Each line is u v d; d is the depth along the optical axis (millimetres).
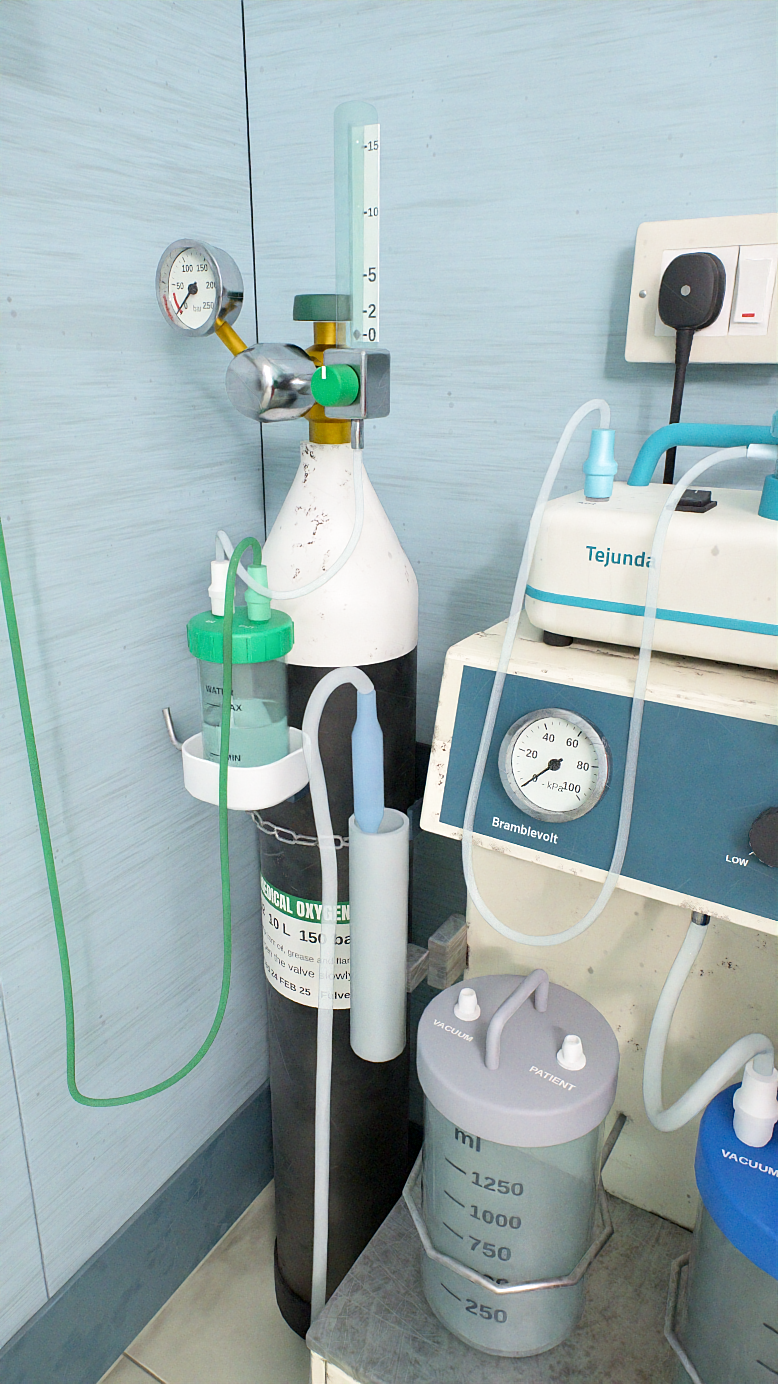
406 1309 601
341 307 671
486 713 557
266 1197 1149
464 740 565
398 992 864
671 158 644
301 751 698
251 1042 1085
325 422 708
